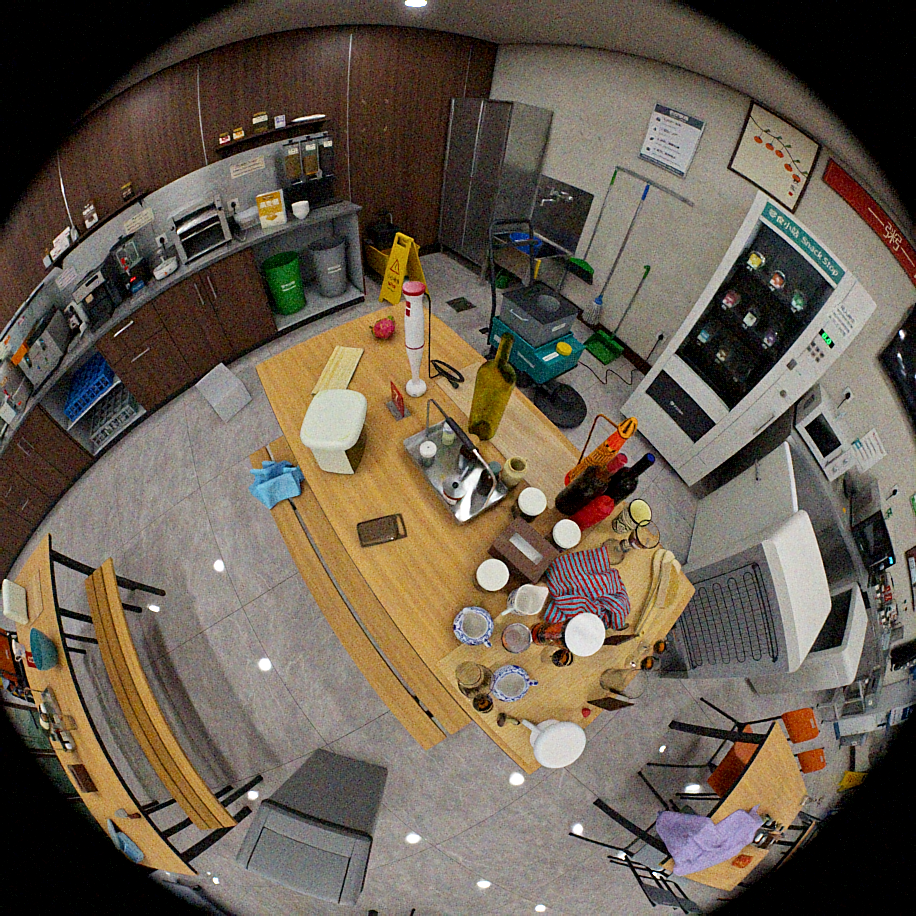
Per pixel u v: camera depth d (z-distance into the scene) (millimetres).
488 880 591
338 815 514
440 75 1198
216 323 1622
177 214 941
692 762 949
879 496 670
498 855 712
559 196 1904
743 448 1802
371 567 755
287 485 1100
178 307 1321
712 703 1148
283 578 1369
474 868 652
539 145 1653
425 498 860
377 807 635
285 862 241
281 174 1431
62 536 1078
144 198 802
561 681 651
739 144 604
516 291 1665
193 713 900
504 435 983
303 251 2120
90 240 649
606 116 1128
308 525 1088
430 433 954
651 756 1016
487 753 1063
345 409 779
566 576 786
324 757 902
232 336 1791
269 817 381
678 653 1282
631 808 835
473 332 2350
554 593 733
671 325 1932
